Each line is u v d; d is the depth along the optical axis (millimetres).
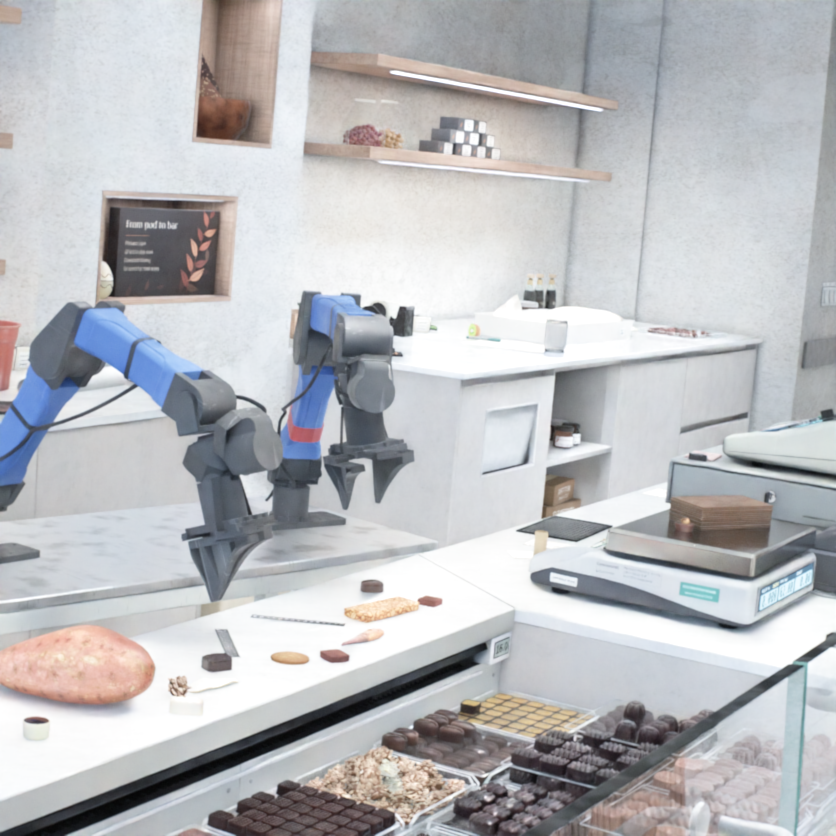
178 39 4675
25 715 1818
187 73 4732
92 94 4410
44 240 4339
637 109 7586
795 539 2556
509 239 7308
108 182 4518
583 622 2420
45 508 3598
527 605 2492
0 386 3928
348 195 6182
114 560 2514
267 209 5159
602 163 7699
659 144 7568
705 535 2513
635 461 6363
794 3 7183
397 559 2775
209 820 1872
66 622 2314
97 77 4416
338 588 2503
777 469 3340
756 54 7294
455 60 6696
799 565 2579
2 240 4396
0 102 4362
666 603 2467
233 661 2090
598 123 7692
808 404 7548
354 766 2073
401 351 5549
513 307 6575
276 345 5307
